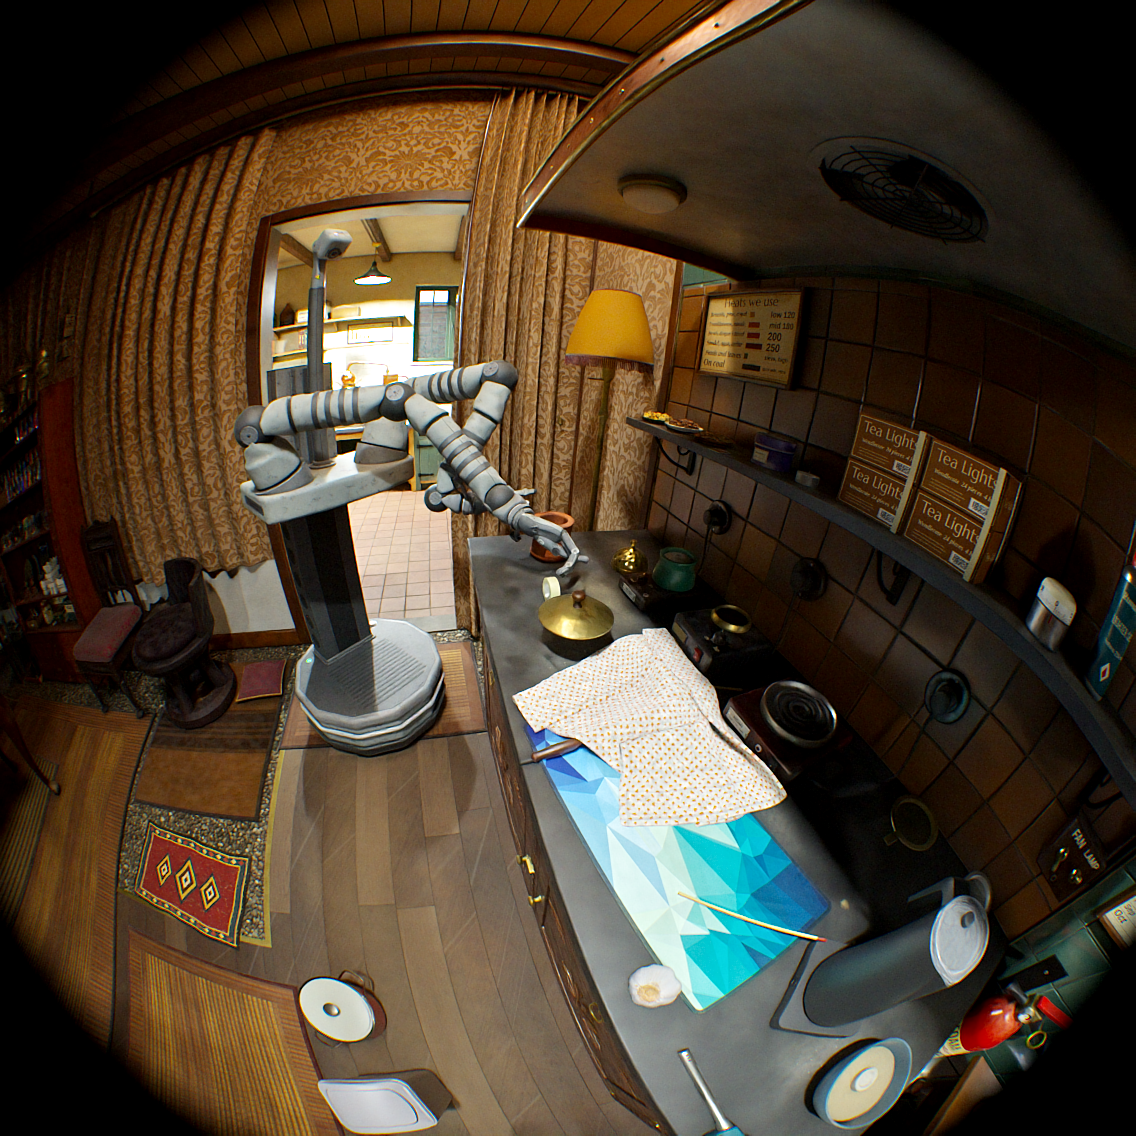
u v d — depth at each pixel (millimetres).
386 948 764
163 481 1140
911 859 332
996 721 303
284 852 936
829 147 142
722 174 288
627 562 958
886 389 444
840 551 584
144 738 1039
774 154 202
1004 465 283
